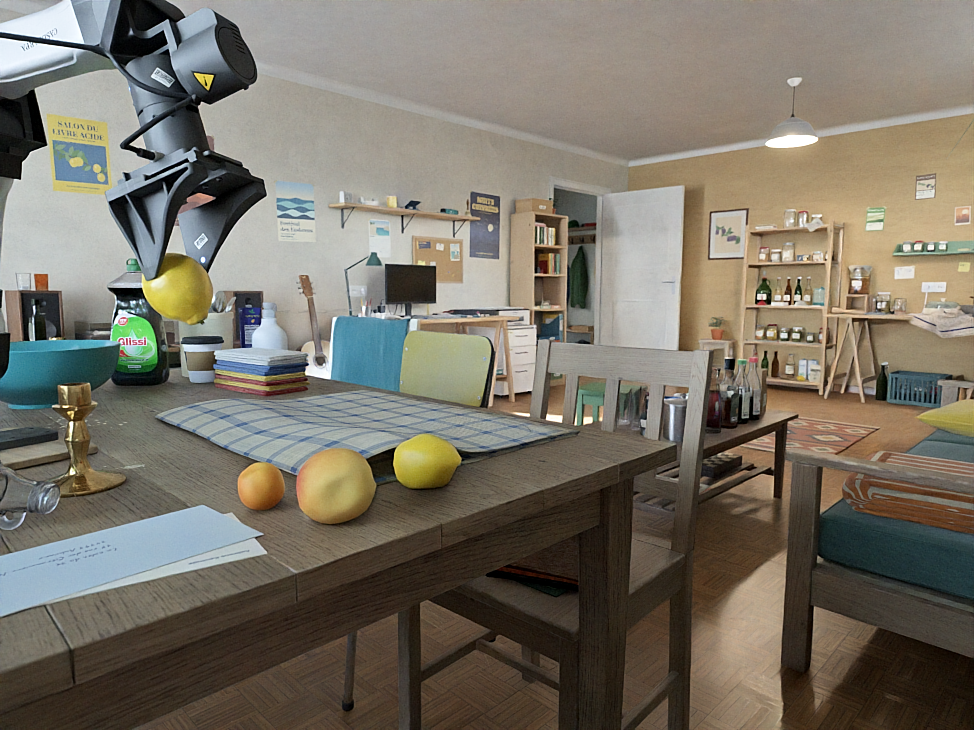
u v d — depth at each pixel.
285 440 0.778
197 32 0.593
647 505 2.475
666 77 4.621
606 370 1.399
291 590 0.466
